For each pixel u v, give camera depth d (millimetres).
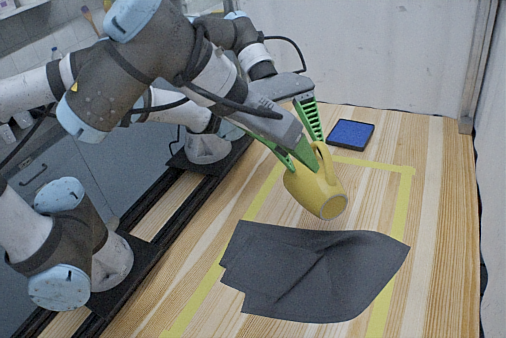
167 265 657
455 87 843
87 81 294
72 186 515
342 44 939
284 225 693
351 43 927
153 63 298
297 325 511
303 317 520
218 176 808
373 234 621
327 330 494
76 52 380
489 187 592
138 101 551
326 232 656
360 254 598
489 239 510
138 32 274
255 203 761
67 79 375
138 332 542
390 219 651
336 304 513
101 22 2024
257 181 822
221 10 2719
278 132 354
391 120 938
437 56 821
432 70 850
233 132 702
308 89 622
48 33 1713
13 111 380
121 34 274
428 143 823
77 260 425
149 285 623
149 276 640
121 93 302
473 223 594
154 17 273
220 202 784
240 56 631
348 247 616
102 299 567
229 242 679
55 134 1304
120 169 1697
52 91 376
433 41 802
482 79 770
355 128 911
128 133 1705
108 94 298
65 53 1843
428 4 751
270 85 607
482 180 647
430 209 648
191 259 660
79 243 452
